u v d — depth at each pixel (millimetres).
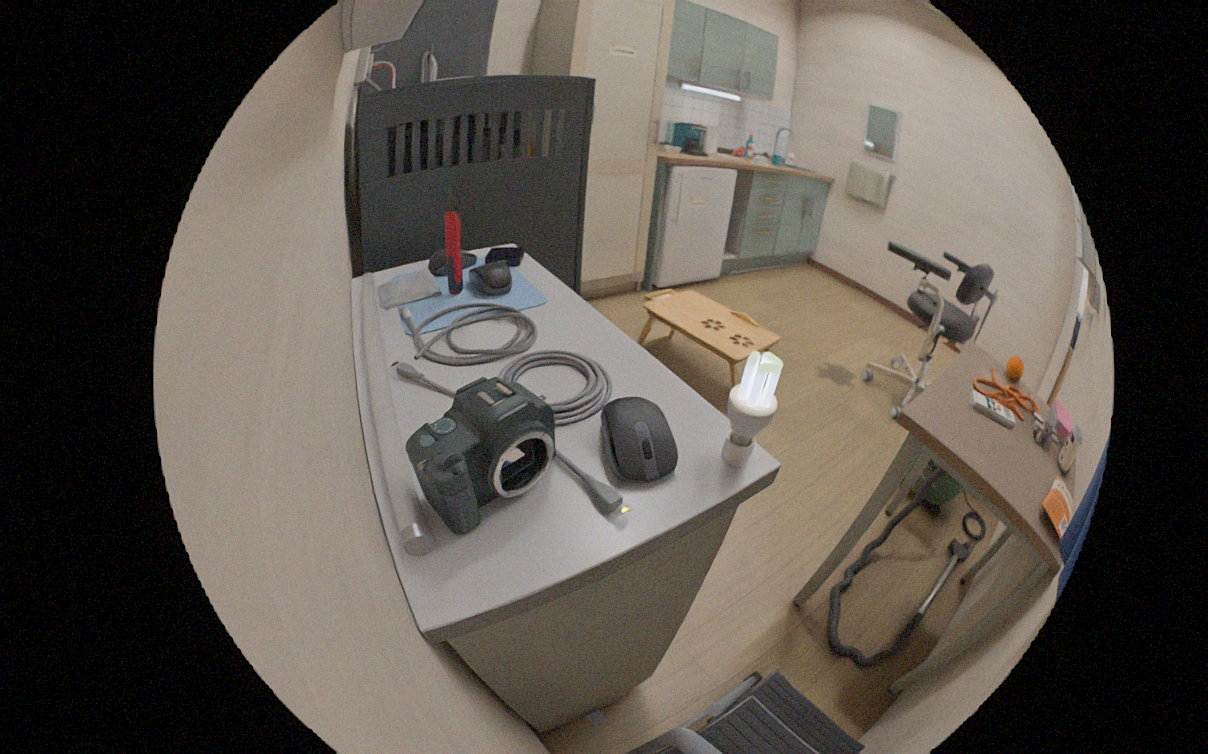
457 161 1281
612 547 324
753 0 2338
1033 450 614
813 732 577
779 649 986
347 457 256
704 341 1744
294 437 133
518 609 284
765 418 366
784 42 2770
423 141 1247
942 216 2490
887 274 3126
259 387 100
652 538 336
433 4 869
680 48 2121
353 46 281
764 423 370
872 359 2414
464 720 185
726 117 2992
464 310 611
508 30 1773
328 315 320
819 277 3531
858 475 1591
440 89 673
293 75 96
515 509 343
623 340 582
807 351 2392
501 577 288
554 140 902
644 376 519
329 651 73
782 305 2891
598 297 2683
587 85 852
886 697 773
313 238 263
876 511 819
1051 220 1498
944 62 1684
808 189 3174
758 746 425
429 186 796
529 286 694
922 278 1585
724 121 3007
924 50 1785
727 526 457
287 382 141
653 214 2561
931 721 379
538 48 1894
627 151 2177
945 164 2268
